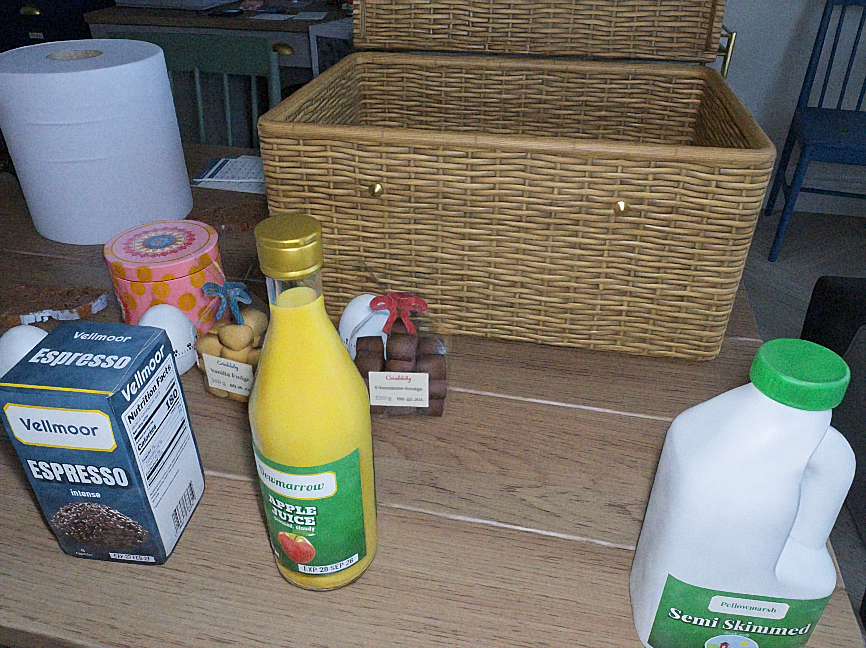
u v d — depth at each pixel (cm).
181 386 46.7
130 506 43.0
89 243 87.7
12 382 39.3
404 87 88.8
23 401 38.9
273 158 63.0
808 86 247.9
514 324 67.7
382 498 51.5
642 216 59.2
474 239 63.5
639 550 42.1
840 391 30.7
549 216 60.8
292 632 42.2
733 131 65.8
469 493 51.9
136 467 41.4
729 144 66.7
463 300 67.3
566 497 51.6
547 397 61.7
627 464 54.6
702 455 33.9
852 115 243.2
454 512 50.3
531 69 84.5
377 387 56.9
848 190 274.7
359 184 62.7
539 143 57.5
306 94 71.3
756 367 32.4
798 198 280.8
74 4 263.3
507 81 85.9
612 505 50.9
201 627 42.5
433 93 88.5
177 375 46.1
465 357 67.0
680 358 66.3
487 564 46.5
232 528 49.0
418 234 64.3
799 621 36.6
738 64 261.0
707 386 63.1
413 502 51.1
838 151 220.6
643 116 85.0
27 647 43.6
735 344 69.0
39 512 50.3
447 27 88.5
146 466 42.5
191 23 243.3
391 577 45.6
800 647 38.2
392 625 42.6
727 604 36.4
